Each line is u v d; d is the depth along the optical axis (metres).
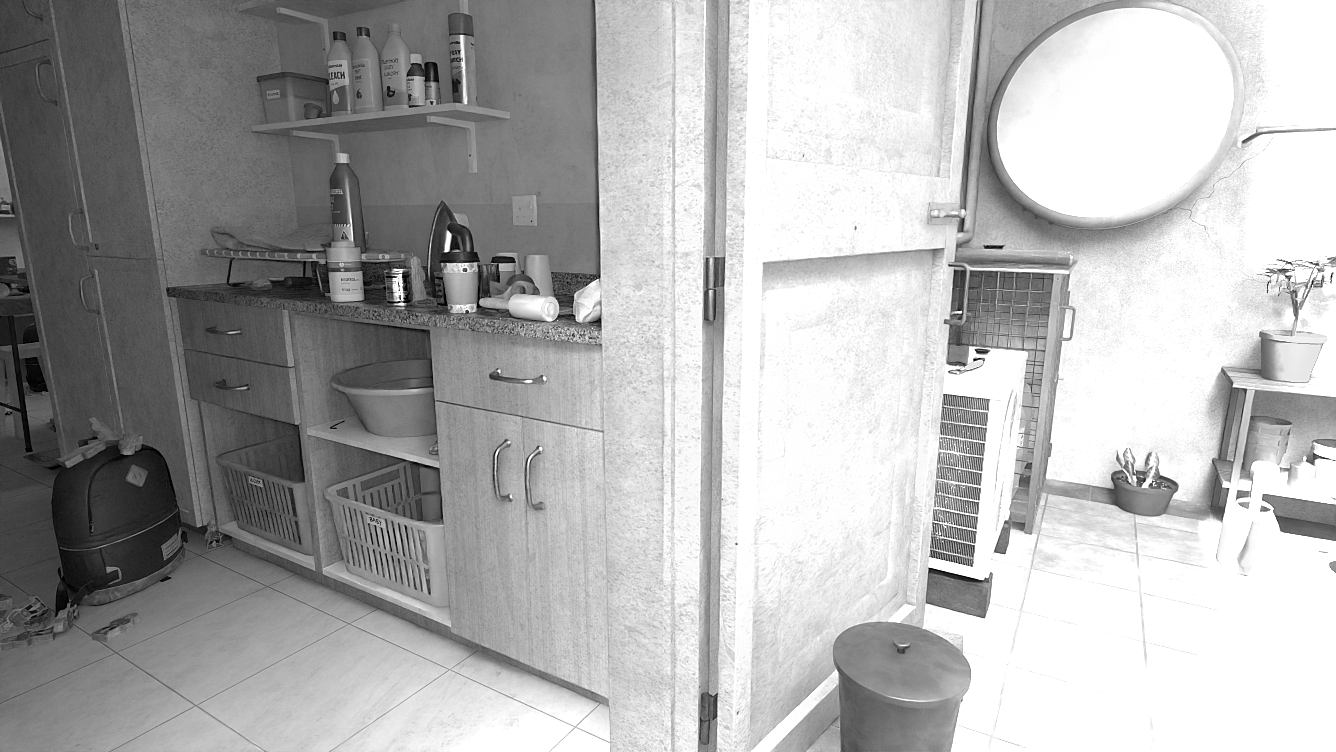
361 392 1.836
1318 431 2.619
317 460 2.056
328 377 2.057
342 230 1.897
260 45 2.427
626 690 1.381
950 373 2.036
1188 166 2.473
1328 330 2.554
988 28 2.877
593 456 1.459
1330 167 2.474
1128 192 2.571
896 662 1.308
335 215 1.901
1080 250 2.903
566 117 1.912
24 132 2.579
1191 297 2.742
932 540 2.024
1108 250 2.853
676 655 1.300
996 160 2.781
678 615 1.281
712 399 1.209
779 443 1.294
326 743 1.543
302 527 2.154
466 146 2.116
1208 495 2.829
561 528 1.543
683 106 1.094
